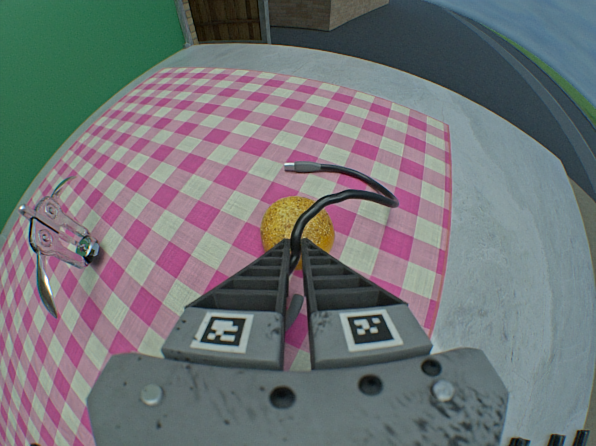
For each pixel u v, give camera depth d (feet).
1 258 0.644
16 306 0.523
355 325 0.220
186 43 1.835
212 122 1.050
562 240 0.683
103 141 1.069
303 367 0.538
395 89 1.243
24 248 0.692
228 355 0.181
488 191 0.833
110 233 0.743
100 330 0.551
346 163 0.887
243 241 0.726
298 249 0.513
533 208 0.787
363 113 1.069
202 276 0.667
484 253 0.685
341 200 0.524
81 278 0.641
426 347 0.181
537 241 0.693
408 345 0.183
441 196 0.808
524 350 0.475
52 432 0.273
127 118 1.171
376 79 1.304
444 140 0.989
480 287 0.622
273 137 0.970
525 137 1.123
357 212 0.774
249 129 1.004
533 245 0.685
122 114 1.213
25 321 0.500
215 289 0.295
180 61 1.642
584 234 0.687
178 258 0.695
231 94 1.189
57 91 0.905
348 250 0.706
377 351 0.182
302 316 0.609
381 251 0.701
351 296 0.292
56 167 1.006
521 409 0.356
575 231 0.704
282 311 0.251
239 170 0.876
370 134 0.982
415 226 0.743
